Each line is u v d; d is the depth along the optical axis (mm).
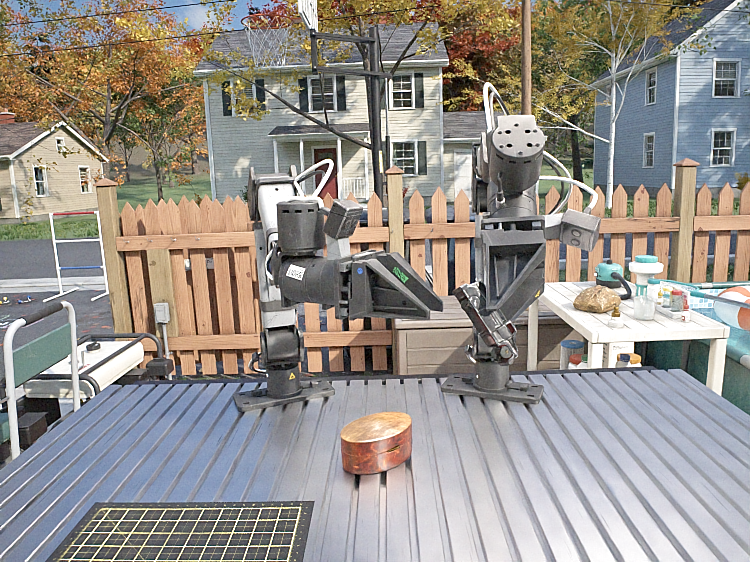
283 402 1038
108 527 667
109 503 720
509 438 874
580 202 3321
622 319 1986
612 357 2489
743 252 3365
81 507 730
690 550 590
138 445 889
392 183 3276
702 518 644
